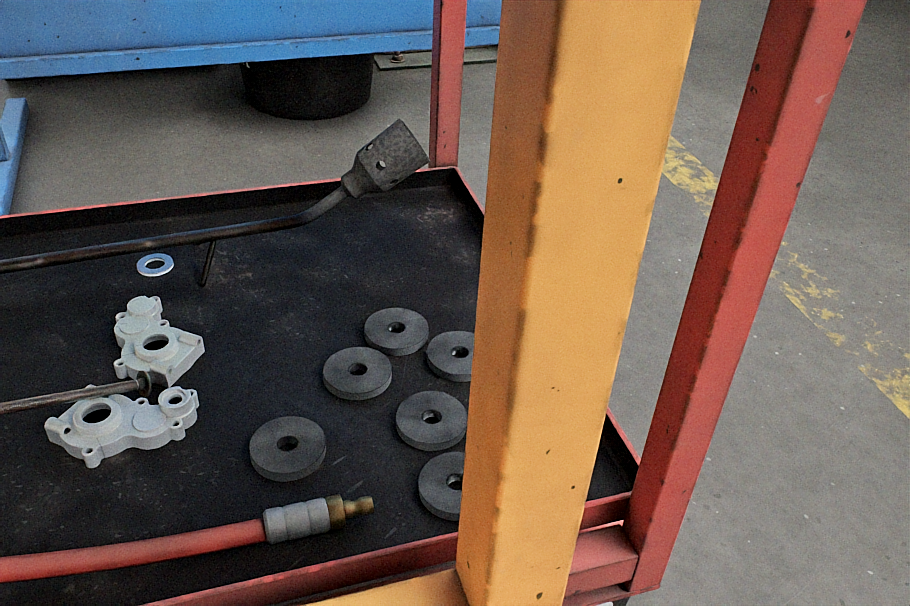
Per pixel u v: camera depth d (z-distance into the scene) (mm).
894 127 1403
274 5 1119
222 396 593
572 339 302
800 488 771
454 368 616
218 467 542
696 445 451
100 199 1110
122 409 563
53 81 1394
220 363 620
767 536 726
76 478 530
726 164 362
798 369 903
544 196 258
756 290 386
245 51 1134
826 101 328
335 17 1154
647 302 985
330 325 661
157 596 467
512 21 253
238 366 619
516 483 346
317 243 751
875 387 885
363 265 727
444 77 772
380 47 1188
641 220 276
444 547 485
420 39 1199
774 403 859
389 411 589
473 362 353
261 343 640
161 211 764
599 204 266
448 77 773
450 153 825
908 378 899
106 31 1076
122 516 508
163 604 440
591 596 530
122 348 611
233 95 1383
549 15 227
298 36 1154
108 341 634
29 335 635
